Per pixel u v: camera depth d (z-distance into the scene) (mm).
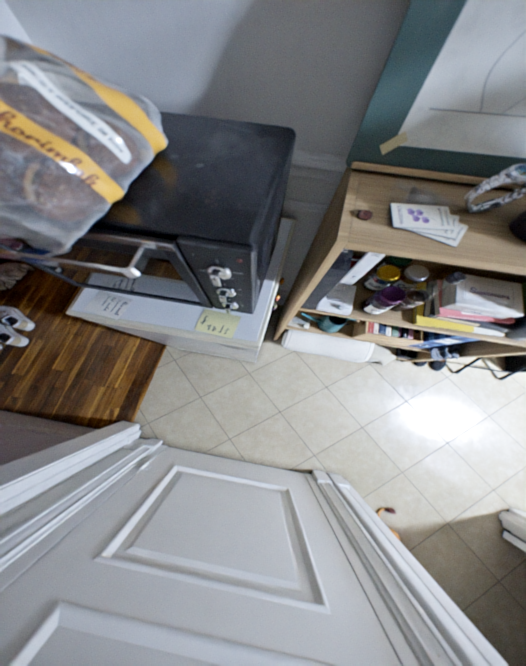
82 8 328
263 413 1240
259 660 365
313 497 917
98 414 1230
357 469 1154
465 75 281
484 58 267
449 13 245
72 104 200
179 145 297
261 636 398
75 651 342
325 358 1348
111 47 365
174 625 392
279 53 338
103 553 500
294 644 395
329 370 1324
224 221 254
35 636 343
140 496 727
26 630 351
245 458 1166
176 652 361
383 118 328
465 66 275
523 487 1135
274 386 1290
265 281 565
